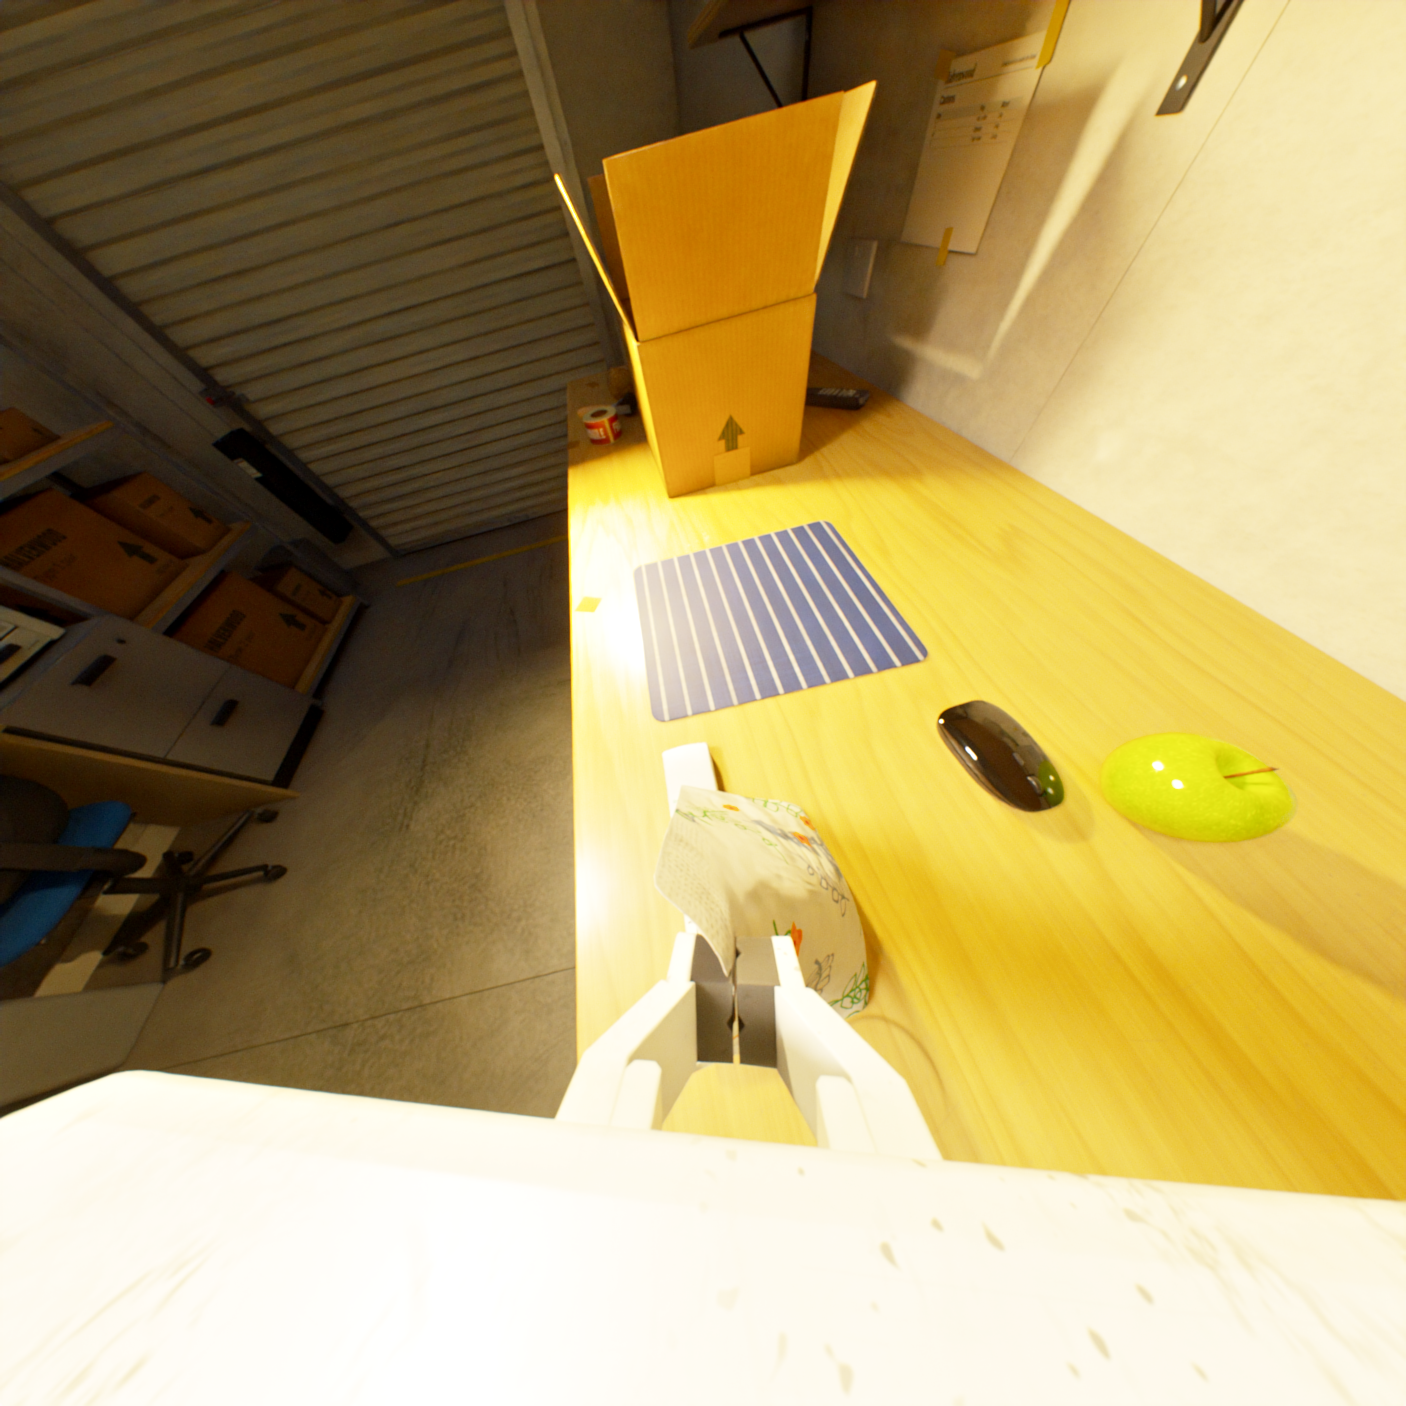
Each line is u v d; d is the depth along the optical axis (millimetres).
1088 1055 191
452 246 1462
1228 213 277
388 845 1297
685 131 1314
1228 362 297
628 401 809
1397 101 209
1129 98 309
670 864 82
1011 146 396
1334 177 234
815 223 366
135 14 1000
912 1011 213
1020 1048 197
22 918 853
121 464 1620
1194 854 230
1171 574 351
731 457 558
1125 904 223
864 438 602
